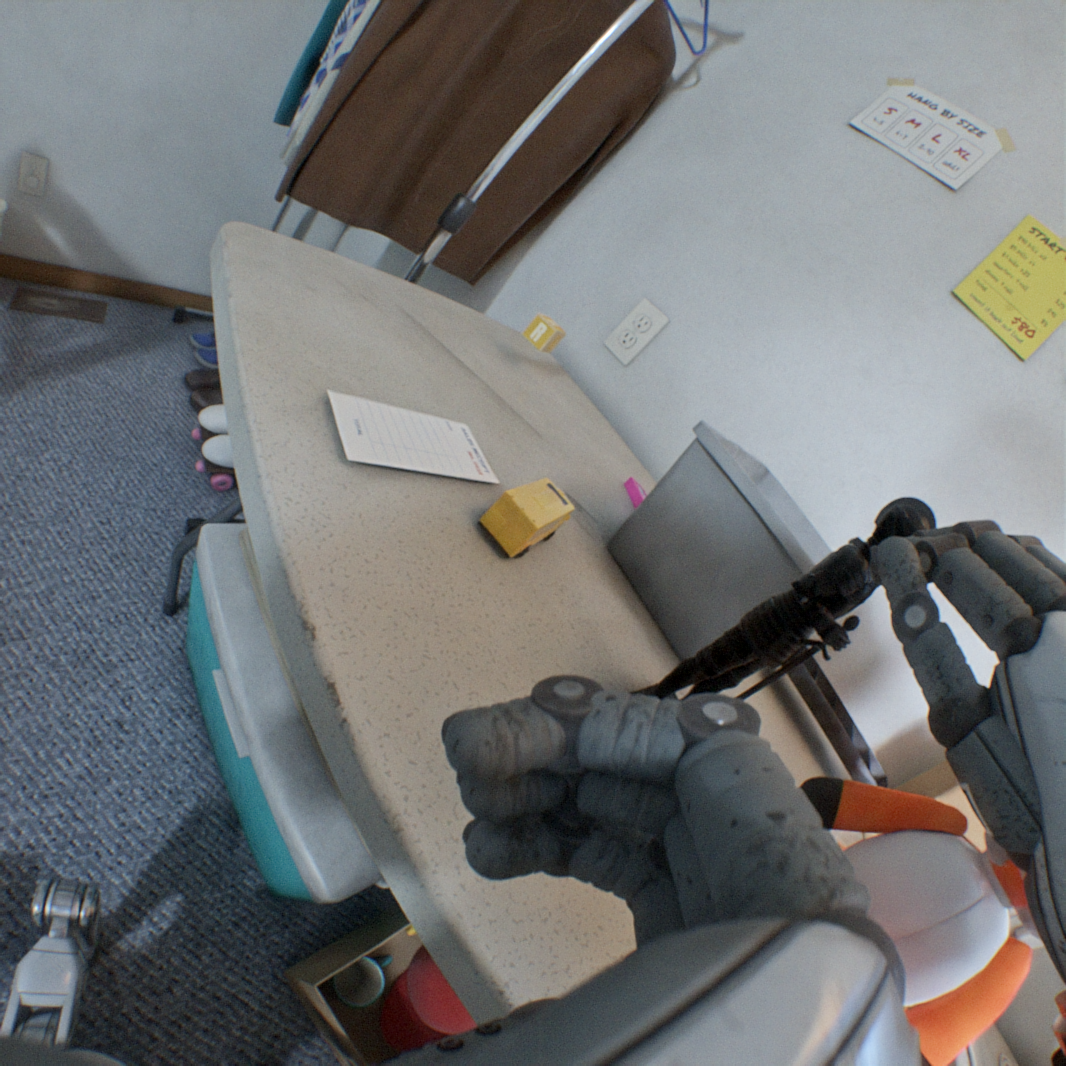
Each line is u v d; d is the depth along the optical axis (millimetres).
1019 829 60
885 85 446
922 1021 171
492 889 167
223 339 302
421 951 629
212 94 795
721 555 373
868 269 525
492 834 70
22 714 452
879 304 523
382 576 248
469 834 73
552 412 618
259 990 446
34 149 616
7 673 463
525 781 70
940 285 463
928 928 182
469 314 686
